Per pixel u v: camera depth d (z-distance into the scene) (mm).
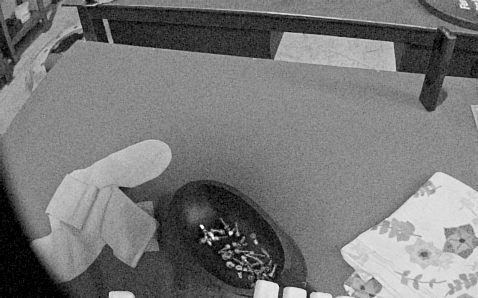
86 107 451
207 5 613
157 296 252
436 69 514
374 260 332
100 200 324
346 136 496
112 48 593
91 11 633
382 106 555
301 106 535
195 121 478
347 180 433
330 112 532
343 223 380
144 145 419
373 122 524
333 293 303
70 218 273
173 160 413
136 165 387
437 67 511
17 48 1706
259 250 315
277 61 622
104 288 232
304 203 396
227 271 286
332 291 305
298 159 451
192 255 275
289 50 2087
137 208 329
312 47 2137
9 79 1399
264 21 655
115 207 312
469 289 301
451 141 505
